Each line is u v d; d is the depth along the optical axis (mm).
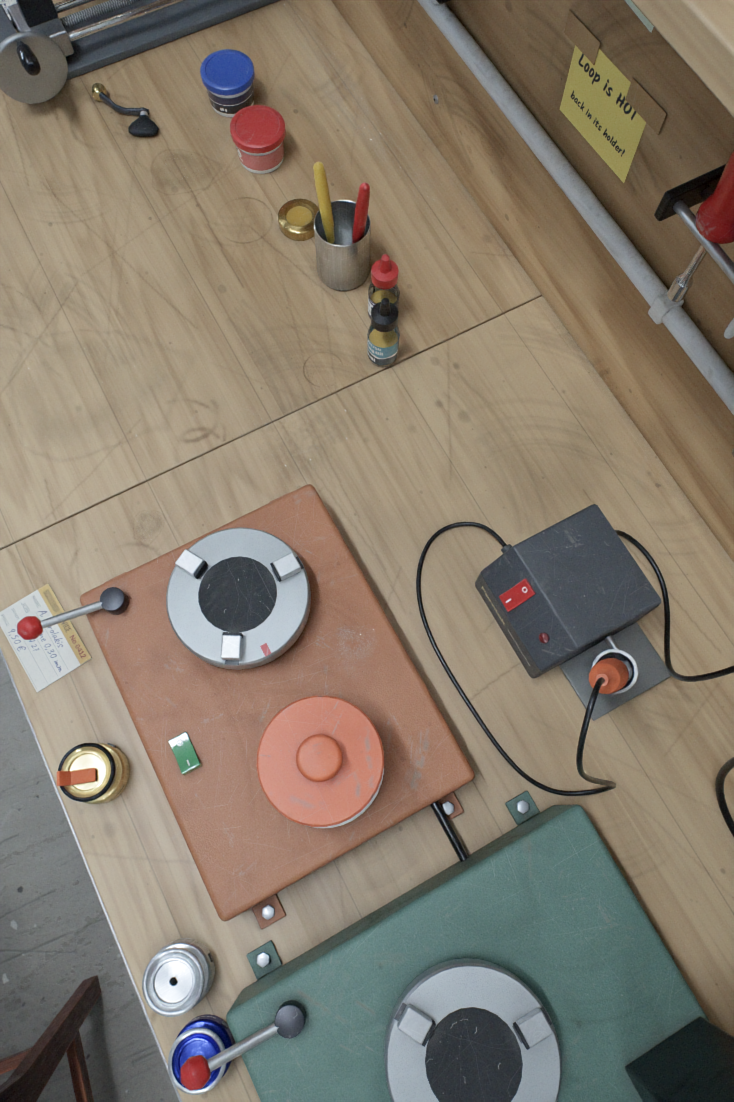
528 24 692
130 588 711
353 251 824
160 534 791
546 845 622
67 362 852
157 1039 652
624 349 788
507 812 711
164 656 691
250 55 994
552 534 715
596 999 589
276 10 1019
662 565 786
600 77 640
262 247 902
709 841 705
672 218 641
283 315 873
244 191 927
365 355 858
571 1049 578
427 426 832
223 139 951
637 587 700
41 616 761
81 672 746
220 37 1003
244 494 805
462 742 730
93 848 697
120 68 985
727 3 314
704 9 313
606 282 763
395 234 910
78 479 809
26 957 1475
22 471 811
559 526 718
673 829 708
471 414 837
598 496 809
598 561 708
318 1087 569
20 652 750
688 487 798
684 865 698
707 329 664
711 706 743
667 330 713
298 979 591
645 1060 565
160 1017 656
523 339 867
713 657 757
